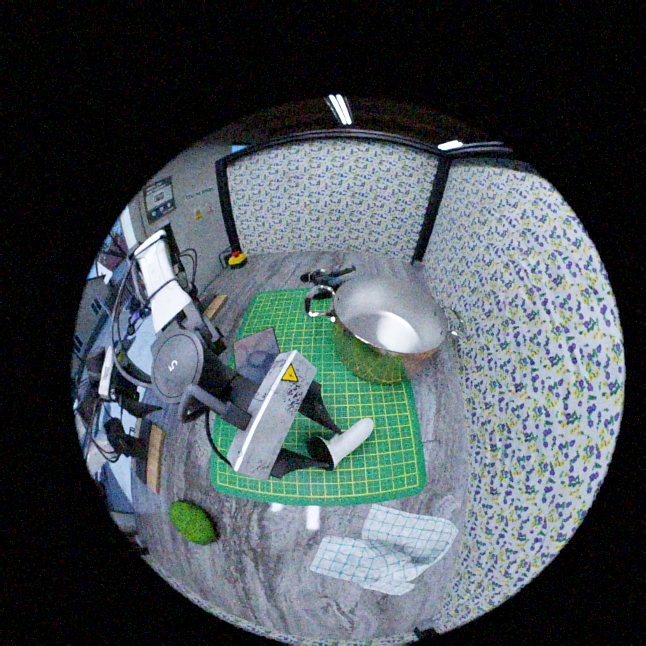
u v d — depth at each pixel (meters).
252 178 0.308
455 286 0.413
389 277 0.381
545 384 0.139
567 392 0.092
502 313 0.240
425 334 0.418
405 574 0.136
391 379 0.342
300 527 0.224
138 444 0.177
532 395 0.165
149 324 1.617
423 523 0.230
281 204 0.465
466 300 0.366
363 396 0.359
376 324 0.458
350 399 0.354
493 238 0.209
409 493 0.266
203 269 1.474
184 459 0.244
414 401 0.361
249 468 0.083
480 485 0.233
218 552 0.147
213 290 0.534
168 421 0.276
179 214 0.603
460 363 0.398
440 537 0.198
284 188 0.394
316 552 0.198
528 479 0.125
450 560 0.171
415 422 0.338
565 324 0.092
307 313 0.299
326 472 0.281
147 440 0.213
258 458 0.089
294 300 0.493
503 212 0.139
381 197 0.439
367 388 0.368
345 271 0.522
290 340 0.416
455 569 0.147
